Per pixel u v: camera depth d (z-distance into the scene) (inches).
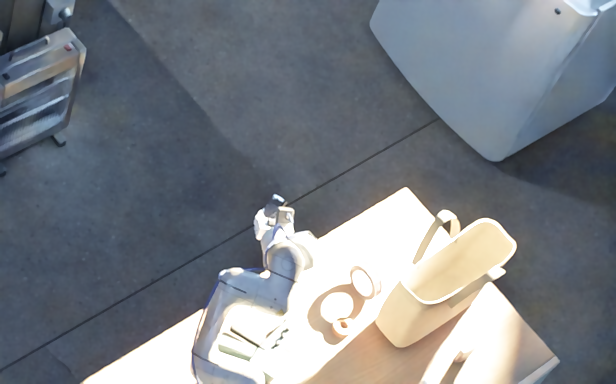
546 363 160.46
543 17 198.26
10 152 198.03
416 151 219.34
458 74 214.92
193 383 148.00
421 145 220.21
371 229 164.05
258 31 224.01
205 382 137.05
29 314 188.20
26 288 190.09
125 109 209.61
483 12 205.62
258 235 148.46
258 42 222.82
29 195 197.77
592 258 217.03
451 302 151.32
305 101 218.99
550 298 211.07
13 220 195.04
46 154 202.01
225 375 136.56
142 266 196.37
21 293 189.52
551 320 209.02
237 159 209.97
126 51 215.31
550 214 219.48
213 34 221.37
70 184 200.40
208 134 211.03
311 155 213.81
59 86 197.17
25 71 186.02
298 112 217.51
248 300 135.87
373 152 217.10
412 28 218.90
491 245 158.17
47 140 203.30
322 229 207.23
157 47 217.22
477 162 221.26
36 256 193.01
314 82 221.43
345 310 157.39
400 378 154.60
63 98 198.41
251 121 214.32
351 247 162.03
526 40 202.38
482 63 210.33
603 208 222.81
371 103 222.11
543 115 216.16
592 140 229.75
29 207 196.76
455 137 222.79
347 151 215.94
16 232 194.18
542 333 207.40
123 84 211.91
